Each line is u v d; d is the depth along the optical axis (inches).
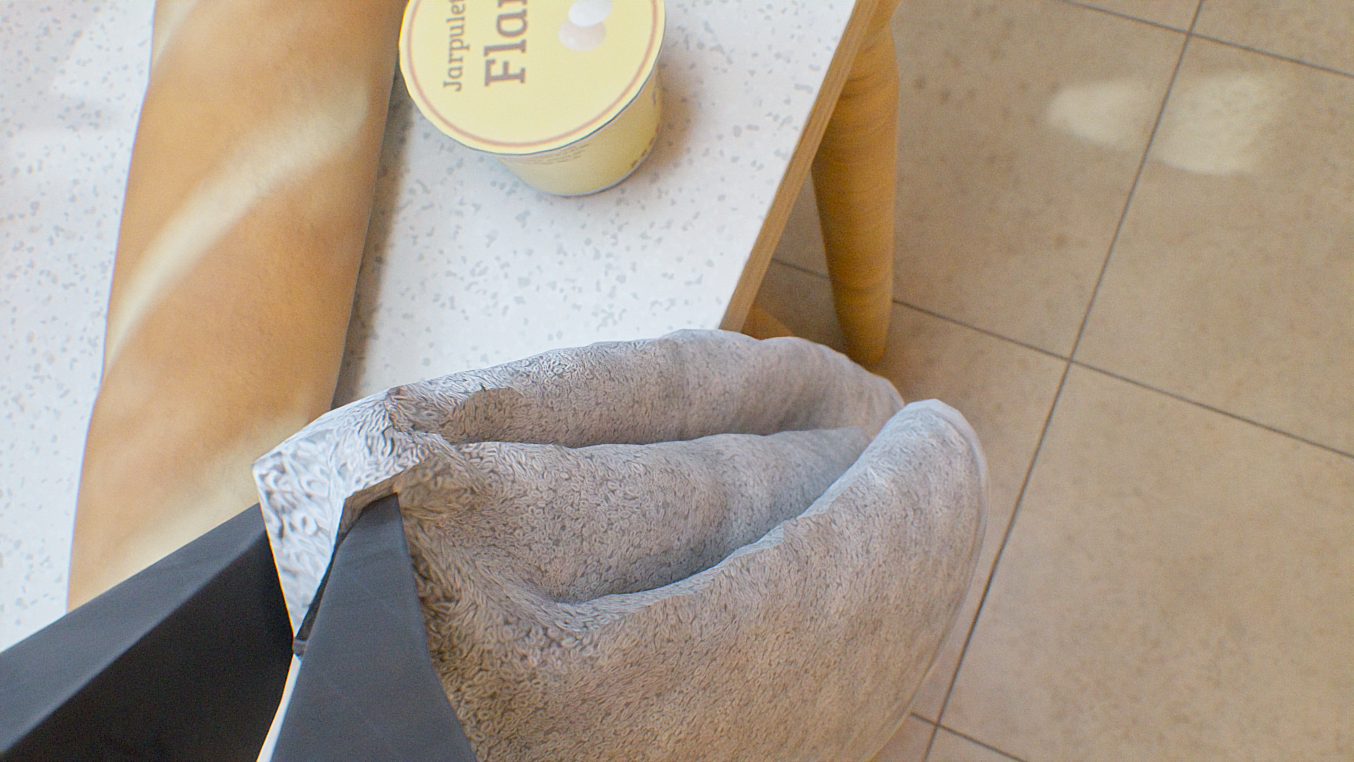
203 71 11.73
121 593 3.97
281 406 11.43
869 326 36.69
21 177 14.19
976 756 38.14
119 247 11.76
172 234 11.51
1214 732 37.12
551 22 11.25
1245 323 40.07
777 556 6.98
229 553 4.26
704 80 12.93
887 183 26.79
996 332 41.46
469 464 5.25
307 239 11.72
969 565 11.21
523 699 5.36
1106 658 38.20
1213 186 41.42
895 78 22.78
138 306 11.52
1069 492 39.68
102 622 3.78
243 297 11.33
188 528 11.04
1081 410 40.29
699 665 6.40
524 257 12.78
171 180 11.53
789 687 7.78
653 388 8.42
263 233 11.50
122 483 10.95
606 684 5.71
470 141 11.08
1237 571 38.17
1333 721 36.62
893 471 9.23
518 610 5.25
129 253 11.58
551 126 10.97
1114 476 39.56
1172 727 37.36
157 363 11.14
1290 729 36.77
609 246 12.64
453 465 5.02
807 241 43.51
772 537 7.21
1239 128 41.77
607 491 6.46
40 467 13.16
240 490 11.24
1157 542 38.81
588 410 7.24
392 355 12.76
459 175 13.16
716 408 10.01
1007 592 39.23
